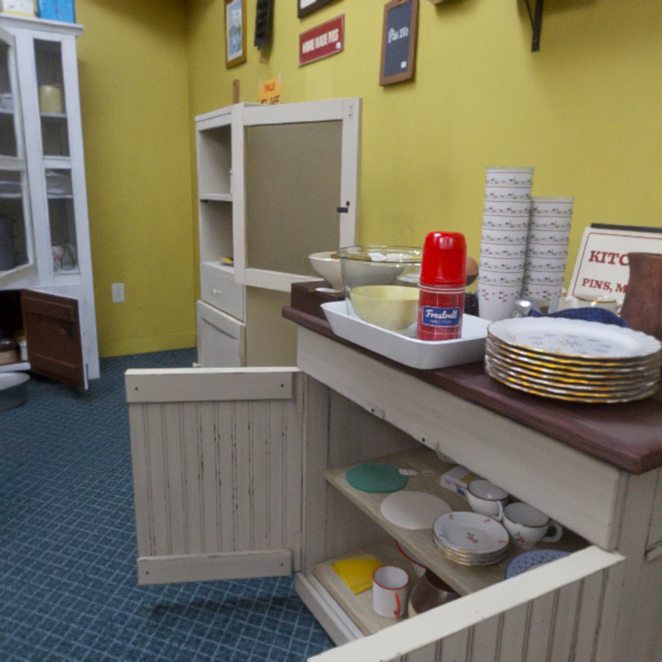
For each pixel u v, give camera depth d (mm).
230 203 2276
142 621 1432
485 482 1305
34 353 2947
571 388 751
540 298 1045
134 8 3298
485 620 584
